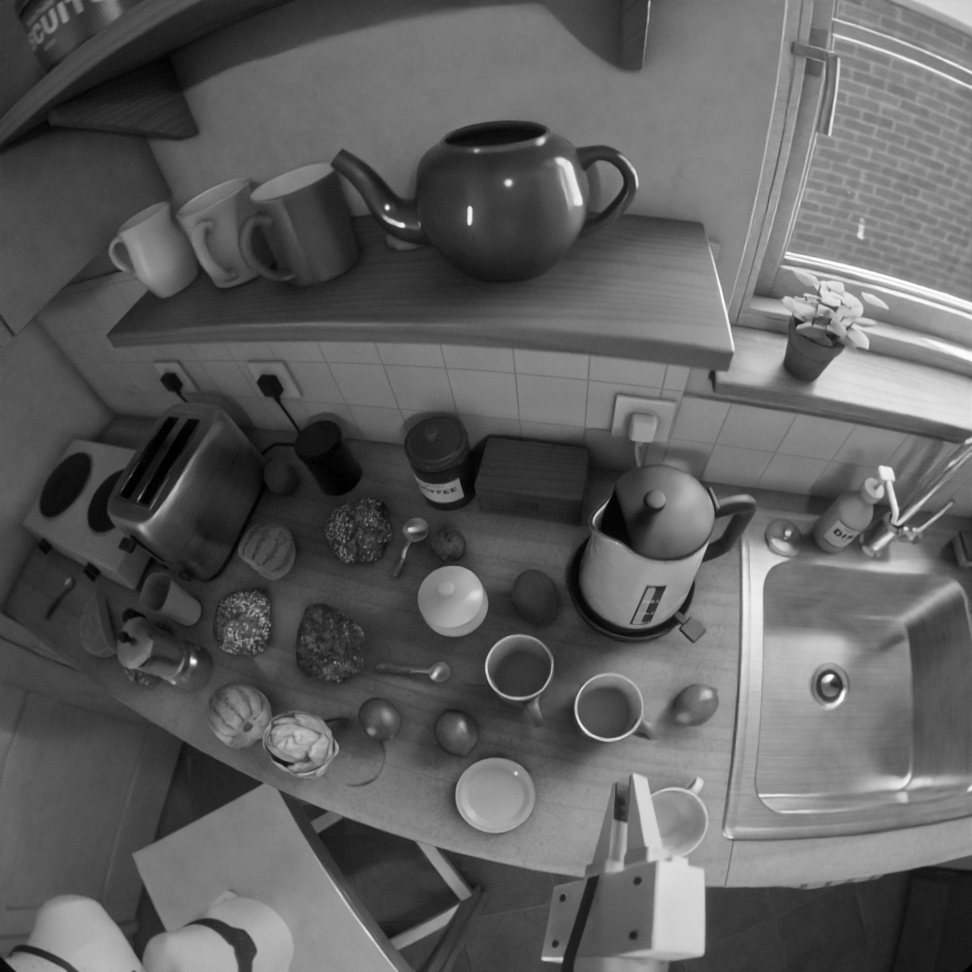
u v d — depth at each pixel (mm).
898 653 648
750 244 488
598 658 594
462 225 293
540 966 864
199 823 574
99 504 743
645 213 411
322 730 500
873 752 559
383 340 358
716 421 615
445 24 289
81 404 931
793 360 507
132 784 1064
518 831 473
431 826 485
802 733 614
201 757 1302
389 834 1151
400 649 630
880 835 370
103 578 741
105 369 863
